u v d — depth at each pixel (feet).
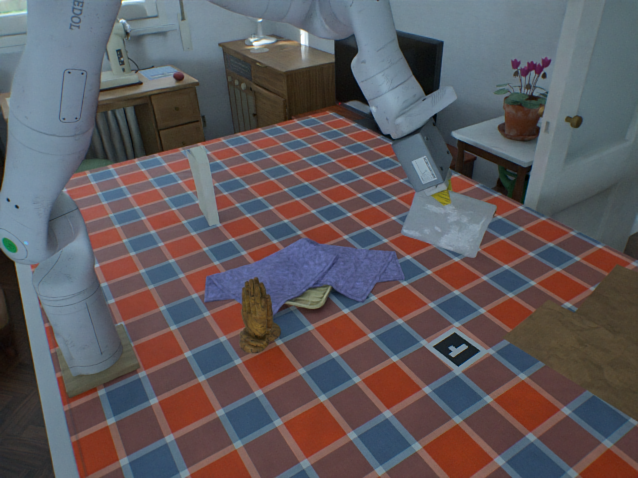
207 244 4.049
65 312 2.599
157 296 3.514
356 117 8.475
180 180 5.049
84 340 2.725
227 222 4.329
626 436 2.479
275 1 1.856
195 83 8.765
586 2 3.696
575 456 2.398
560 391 2.720
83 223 2.519
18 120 1.862
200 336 3.165
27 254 2.327
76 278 2.554
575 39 3.830
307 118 6.446
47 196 2.115
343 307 3.353
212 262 3.837
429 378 2.824
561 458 2.392
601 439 2.470
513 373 2.835
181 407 2.712
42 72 1.705
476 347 3.010
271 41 10.453
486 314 3.251
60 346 2.715
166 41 10.197
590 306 3.277
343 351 3.018
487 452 2.431
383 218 4.301
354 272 3.605
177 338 3.157
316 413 2.651
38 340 3.196
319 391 2.772
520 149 5.574
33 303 3.508
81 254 2.587
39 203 2.132
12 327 6.539
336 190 4.760
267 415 2.651
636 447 2.427
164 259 3.891
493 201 4.486
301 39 10.600
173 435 2.567
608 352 2.938
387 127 2.203
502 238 3.985
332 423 2.597
